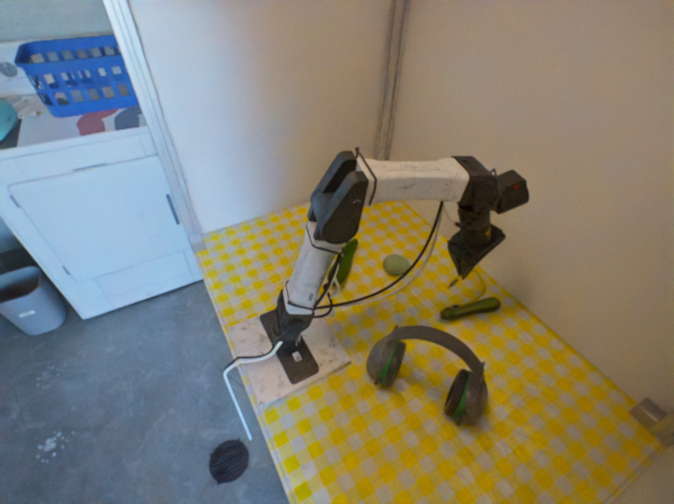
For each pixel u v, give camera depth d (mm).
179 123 888
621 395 776
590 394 776
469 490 640
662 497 484
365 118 1160
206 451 1377
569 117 695
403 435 705
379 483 644
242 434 1425
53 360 1633
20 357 1640
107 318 1807
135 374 1595
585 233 742
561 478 658
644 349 714
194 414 1476
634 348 731
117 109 1443
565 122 705
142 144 1392
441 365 817
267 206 1185
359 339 861
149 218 1563
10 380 1560
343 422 720
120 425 1437
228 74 874
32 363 1620
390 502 624
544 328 898
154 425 1441
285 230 1146
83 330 1752
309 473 653
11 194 1282
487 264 1018
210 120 921
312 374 767
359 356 828
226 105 917
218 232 1130
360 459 672
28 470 1315
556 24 662
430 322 902
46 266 1506
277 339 767
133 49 727
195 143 938
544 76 712
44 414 1460
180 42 785
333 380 783
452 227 1097
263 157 1064
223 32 814
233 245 1089
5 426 1423
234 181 1066
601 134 656
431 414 736
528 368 817
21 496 1257
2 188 1258
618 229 684
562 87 689
